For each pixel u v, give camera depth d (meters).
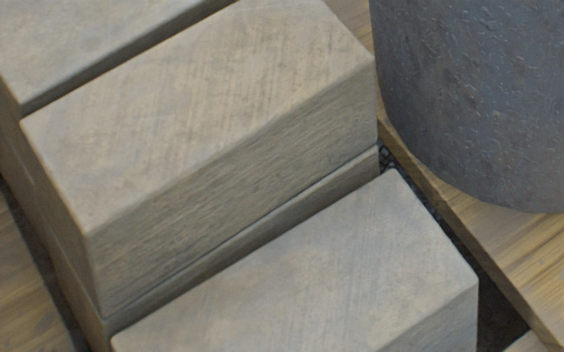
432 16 0.728
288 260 0.686
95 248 0.627
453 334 0.690
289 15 0.736
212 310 0.662
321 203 0.734
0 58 0.706
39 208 0.732
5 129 0.738
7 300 0.738
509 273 0.759
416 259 0.689
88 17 0.731
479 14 0.704
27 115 0.688
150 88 0.691
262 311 0.662
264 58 0.709
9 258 0.760
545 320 0.736
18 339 0.719
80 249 0.639
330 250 0.692
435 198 0.812
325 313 0.662
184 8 0.739
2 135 0.754
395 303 0.668
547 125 0.745
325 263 0.685
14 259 0.759
